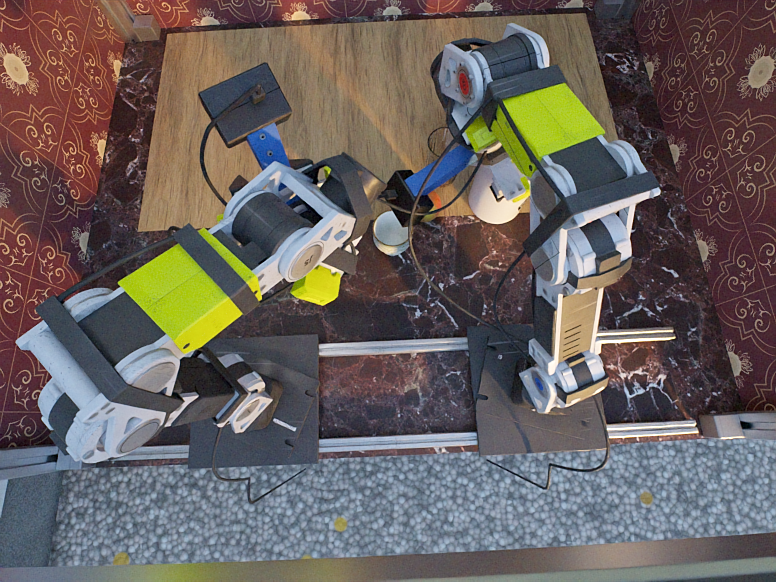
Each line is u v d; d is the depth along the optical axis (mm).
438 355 688
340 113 830
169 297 295
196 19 892
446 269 732
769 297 600
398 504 1343
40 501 1287
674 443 1382
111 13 829
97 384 256
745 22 612
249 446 627
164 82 861
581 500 1337
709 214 707
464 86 401
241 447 626
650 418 654
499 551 76
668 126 797
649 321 699
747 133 622
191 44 890
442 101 474
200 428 635
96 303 281
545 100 363
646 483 1348
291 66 867
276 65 868
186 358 442
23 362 610
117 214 774
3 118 593
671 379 671
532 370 529
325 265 415
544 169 326
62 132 707
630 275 723
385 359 688
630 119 817
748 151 623
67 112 720
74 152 734
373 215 763
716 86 675
